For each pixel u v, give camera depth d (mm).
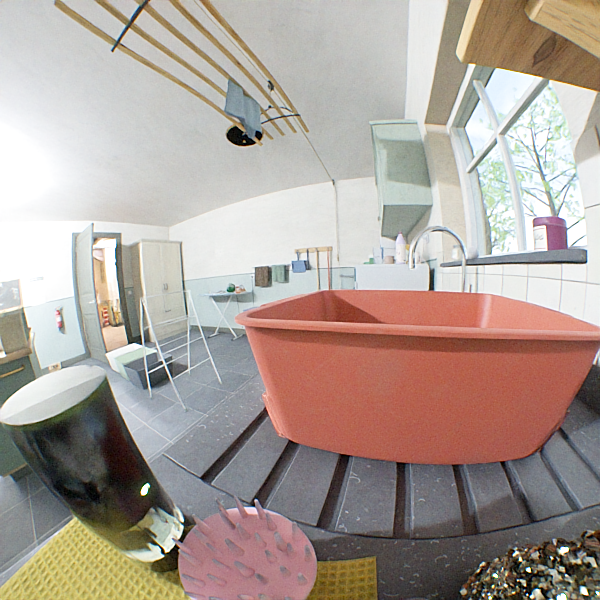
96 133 736
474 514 83
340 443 178
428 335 109
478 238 867
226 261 3832
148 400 1660
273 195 3214
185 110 988
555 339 71
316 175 2624
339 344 142
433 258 1229
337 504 133
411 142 1005
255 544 71
